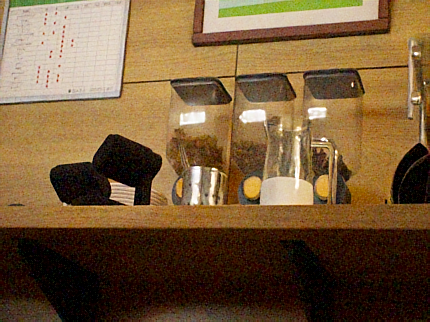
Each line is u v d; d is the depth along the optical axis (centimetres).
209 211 117.3
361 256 122.1
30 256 134.3
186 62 236.7
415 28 216.9
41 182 242.1
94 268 148.0
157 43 241.6
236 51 232.4
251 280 144.2
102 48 246.8
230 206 116.5
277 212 114.0
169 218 119.0
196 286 150.6
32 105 250.3
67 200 148.0
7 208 128.5
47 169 242.6
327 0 225.9
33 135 247.3
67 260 142.9
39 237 131.0
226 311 147.5
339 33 221.4
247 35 230.0
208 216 117.2
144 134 235.1
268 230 114.3
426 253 117.0
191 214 118.1
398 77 214.9
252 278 142.7
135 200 135.2
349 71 194.7
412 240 111.8
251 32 229.8
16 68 255.3
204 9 237.9
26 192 242.9
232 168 223.5
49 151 244.0
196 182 159.4
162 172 230.0
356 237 113.1
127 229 121.2
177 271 143.5
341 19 223.0
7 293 163.1
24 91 252.1
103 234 125.3
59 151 242.9
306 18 226.5
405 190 121.1
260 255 127.5
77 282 149.0
